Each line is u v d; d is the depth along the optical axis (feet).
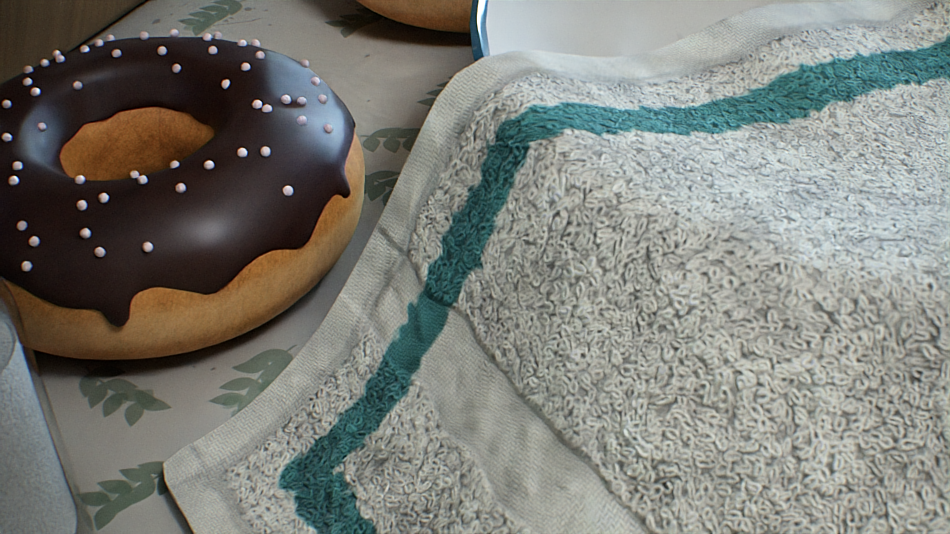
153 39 1.380
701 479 0.935
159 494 1.151
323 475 1.109
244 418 1.167
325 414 1.138
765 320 0.931
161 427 1.204
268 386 1.238
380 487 1.077
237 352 1.268
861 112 1.154
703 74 1.167
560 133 1.048
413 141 1.487
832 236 0.966
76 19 1.590
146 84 1.344
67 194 1.198
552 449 0.984
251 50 1.358
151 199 1.193
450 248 1.094
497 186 1.063
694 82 1.161
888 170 1.104
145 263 1.179
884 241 0.963
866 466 0.908
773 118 1.137
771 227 0.968
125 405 1.223
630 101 1.119
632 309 0.969
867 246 0.956
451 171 1.100
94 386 1.239
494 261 1.059
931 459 0.899
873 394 0.909
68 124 1.317
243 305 1.225
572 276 1.003
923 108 1.175
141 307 1.188
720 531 0.929
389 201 1.146
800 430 0.919
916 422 0.902
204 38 1.371
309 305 1.311
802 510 0.915
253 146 1.234
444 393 1.074
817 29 1.208
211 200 1.200
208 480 1.136
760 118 1.136
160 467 1.172
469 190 1.084
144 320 1.195
